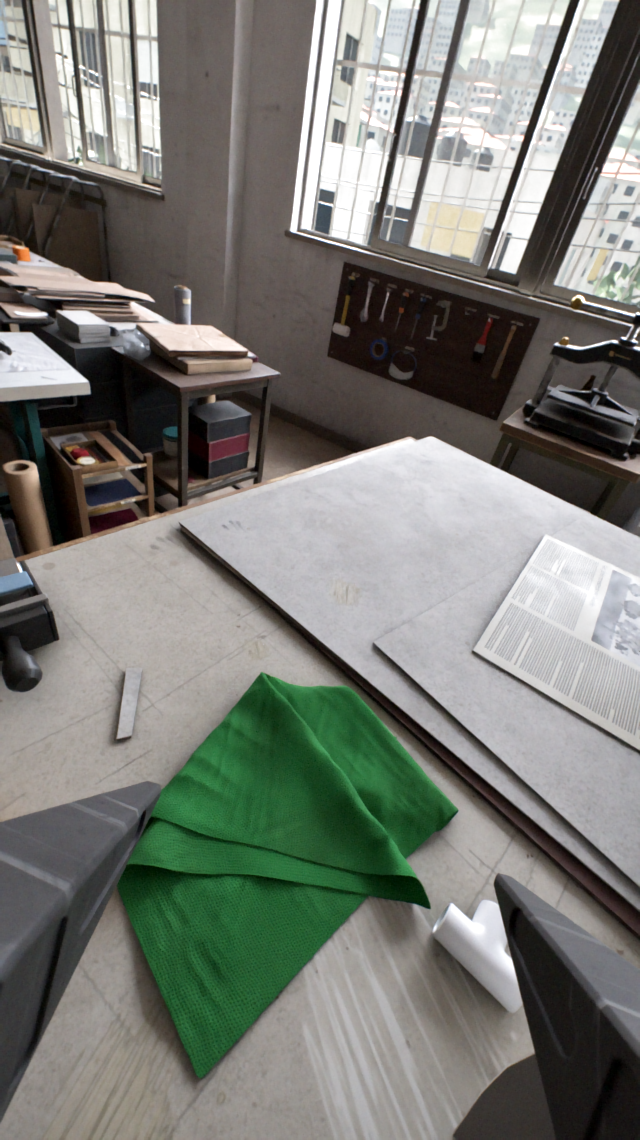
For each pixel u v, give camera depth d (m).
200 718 0.527
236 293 3.298
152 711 0.523
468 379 2.684
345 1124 0.317
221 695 0.555
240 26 2.482
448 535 0.915
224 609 0.665
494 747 0.549
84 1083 0.310
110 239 3.735
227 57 2.545
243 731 0.509
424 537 0.893
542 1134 0.302
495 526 0.979
